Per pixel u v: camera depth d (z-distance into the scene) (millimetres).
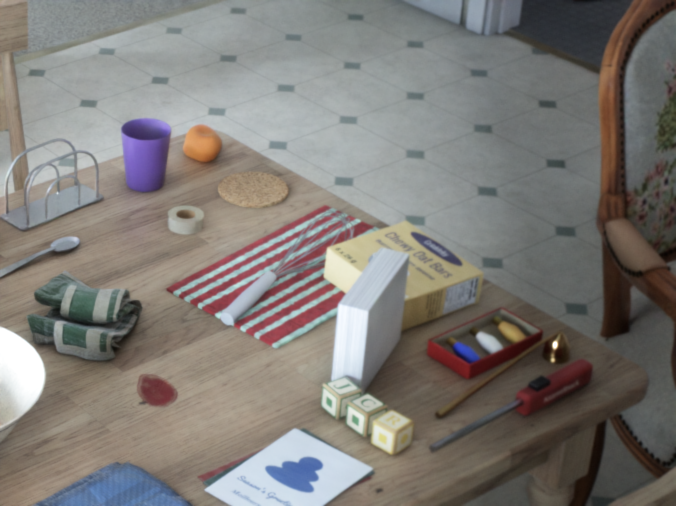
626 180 2731
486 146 4294
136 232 2476
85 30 4924
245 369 2186
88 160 4270
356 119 4429
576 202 4052
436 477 1998
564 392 2115
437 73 4647
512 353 2189
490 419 2053
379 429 2032
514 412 2100
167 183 2595
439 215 4013
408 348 2219
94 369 2192
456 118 4424
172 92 4580
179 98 4549
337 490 1976
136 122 2579
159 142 2526
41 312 2305
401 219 4001
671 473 1722
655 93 2694
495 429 2073
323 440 2057
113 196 2565
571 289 3737
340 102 4512
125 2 5087
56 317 2284
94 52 4799
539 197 4075
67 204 2539
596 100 4495
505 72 4645
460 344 2185
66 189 2577
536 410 2095
